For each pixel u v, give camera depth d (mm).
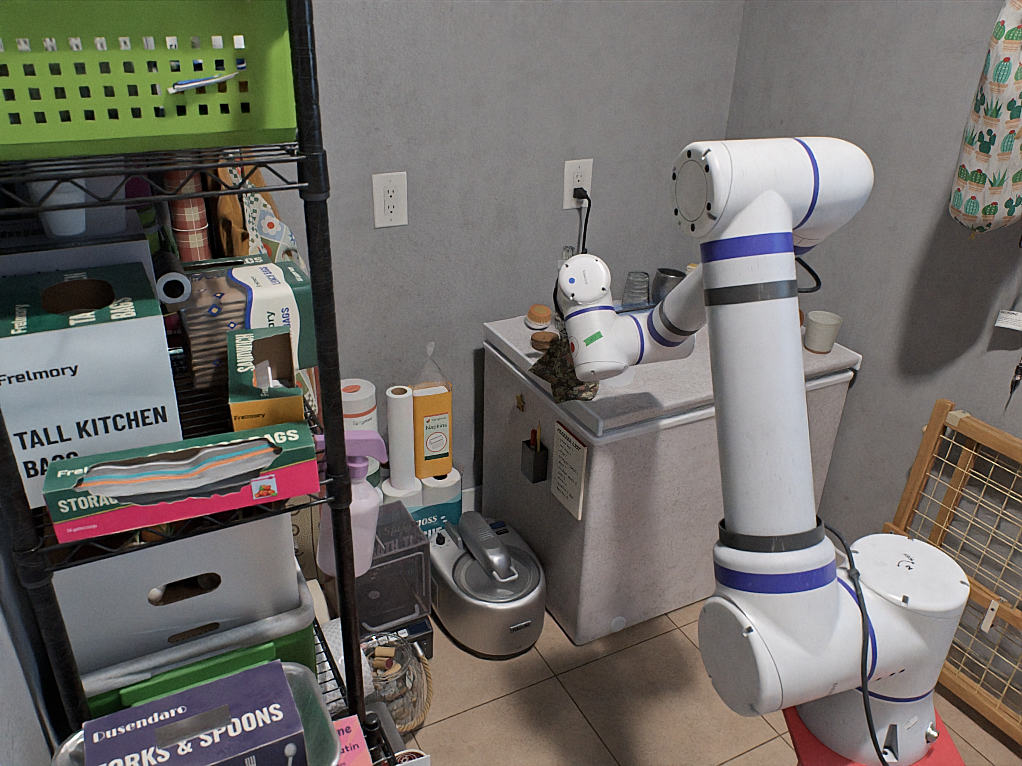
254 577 1148
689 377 1960
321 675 1493
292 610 1204
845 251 2117
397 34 1869
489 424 2315
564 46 2070
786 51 2164
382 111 1928
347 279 2067
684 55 2244
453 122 2020
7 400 895
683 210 1068
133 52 785
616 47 2139
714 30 2255
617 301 2383
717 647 1108
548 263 2329
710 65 2297
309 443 971
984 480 1889
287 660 1205
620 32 2126
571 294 1558
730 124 2398
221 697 925
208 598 1127
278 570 1162
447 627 2085
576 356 1567
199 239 1640
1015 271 1733
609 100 2196
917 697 1143
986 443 1791
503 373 2164
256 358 1221
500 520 2263
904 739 1163
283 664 1024
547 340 2062
